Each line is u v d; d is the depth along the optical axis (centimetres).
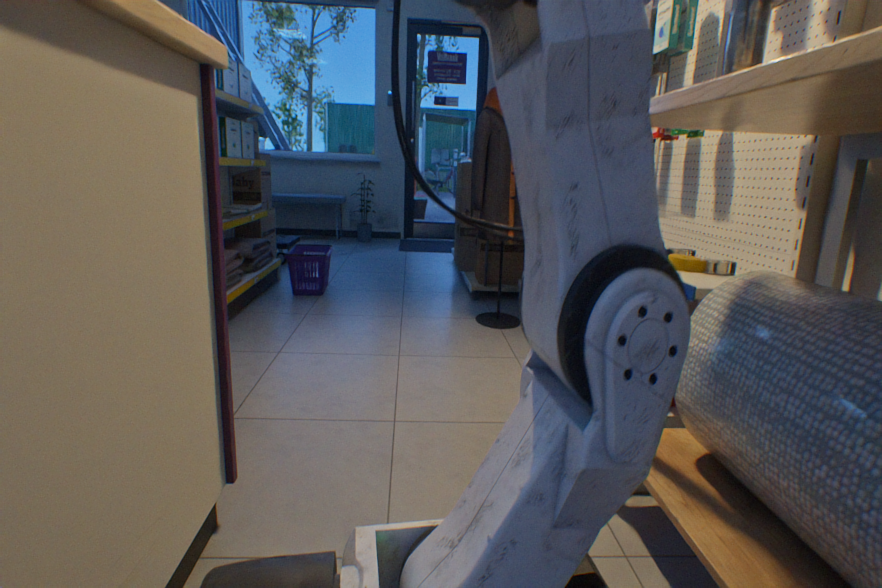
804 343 83.0
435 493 128.6
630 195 44.2
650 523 120.7
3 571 51.4
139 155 75.0
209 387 103.1
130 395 73.7
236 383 186.6
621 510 125.0
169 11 76.4
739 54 89.6
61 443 59.3
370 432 156.9
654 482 106.7
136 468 75.7
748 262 156.0
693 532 91.9
